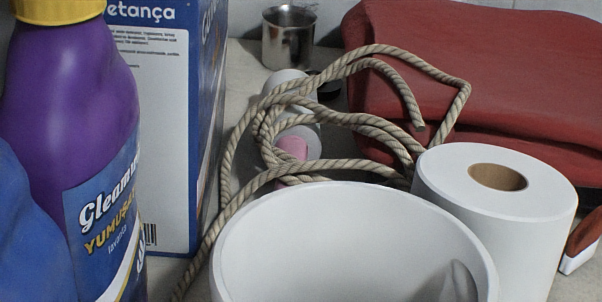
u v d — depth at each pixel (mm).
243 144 725
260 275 485
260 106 677
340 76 704
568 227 498
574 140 600
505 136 619
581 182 602
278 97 668
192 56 496
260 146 641
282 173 601
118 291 462
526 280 492
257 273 482
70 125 384
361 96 676
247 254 467
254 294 484
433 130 612
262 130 654
